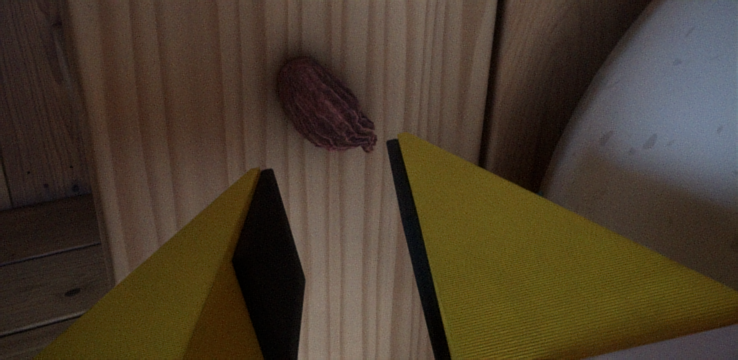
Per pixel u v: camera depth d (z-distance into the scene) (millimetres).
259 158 164
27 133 850
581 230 66
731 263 116
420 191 85
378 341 210
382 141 178
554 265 61
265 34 151
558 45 190
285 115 162
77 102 160
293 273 109
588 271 58
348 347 205
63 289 749
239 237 89
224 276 79
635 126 149
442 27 171
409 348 218
